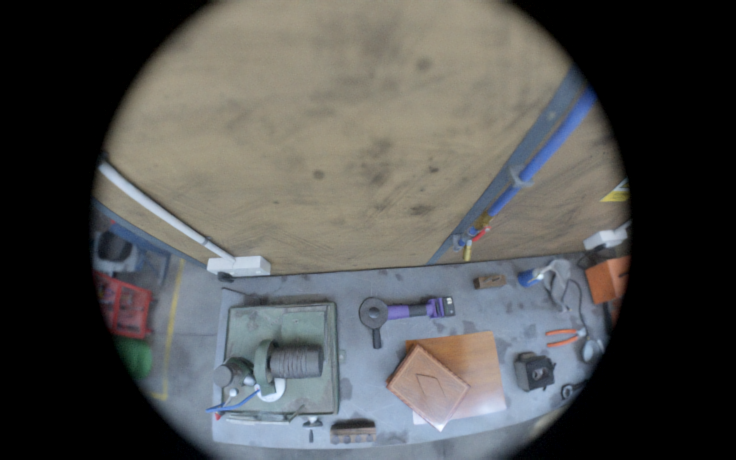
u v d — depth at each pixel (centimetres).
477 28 23.1
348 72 27.9
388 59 26.6
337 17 22.1
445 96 31.6
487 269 109.1
